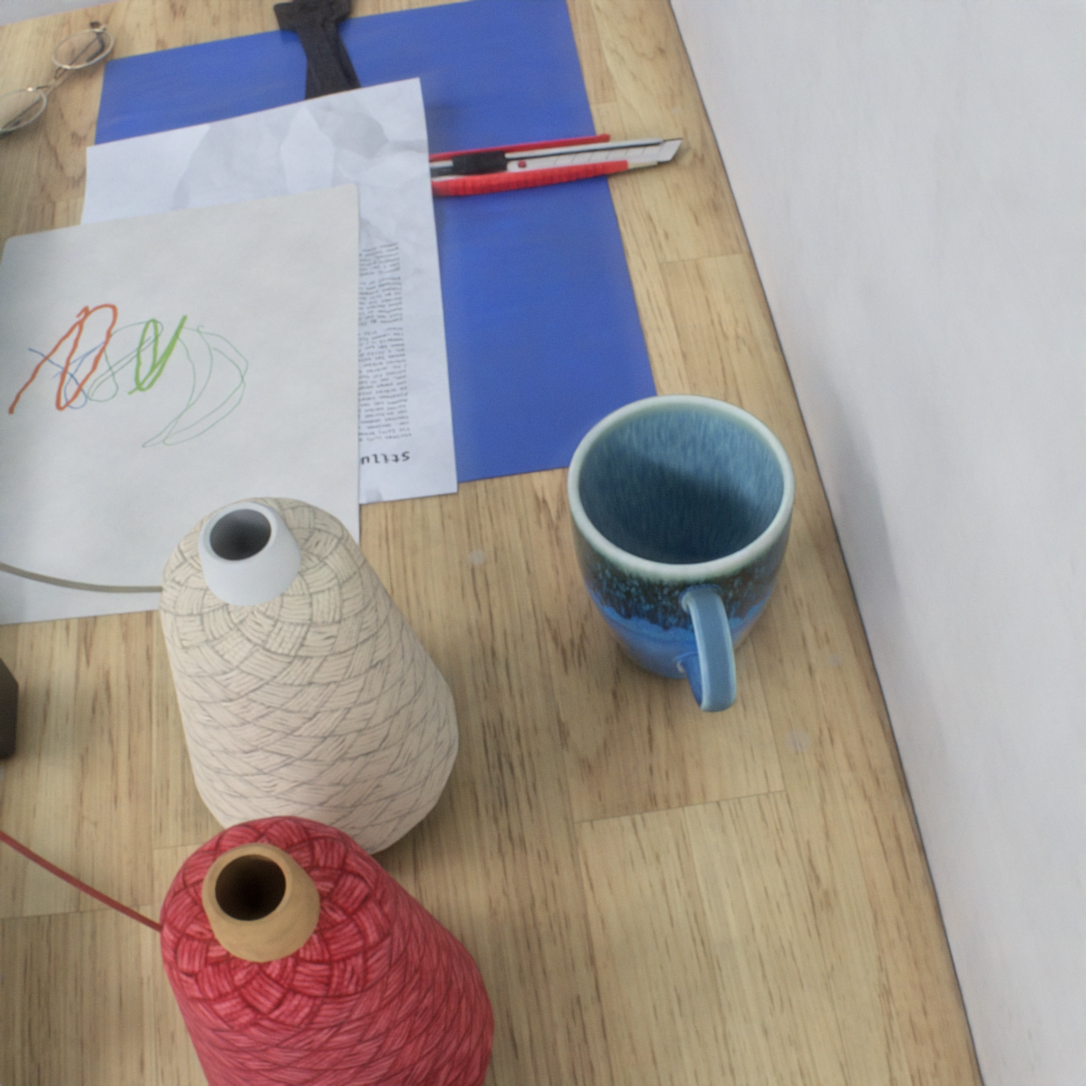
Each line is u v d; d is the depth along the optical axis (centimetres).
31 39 98.8
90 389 78.6
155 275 83.3
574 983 58.9
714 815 62.8
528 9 95.8
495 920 60.7
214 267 83.3
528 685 66.9
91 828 64.0
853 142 56.4
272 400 77.2
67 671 68.7
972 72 41.5
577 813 63.2
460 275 81.7
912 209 50.2
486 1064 54.8
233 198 86.7
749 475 63.3
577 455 60.1
